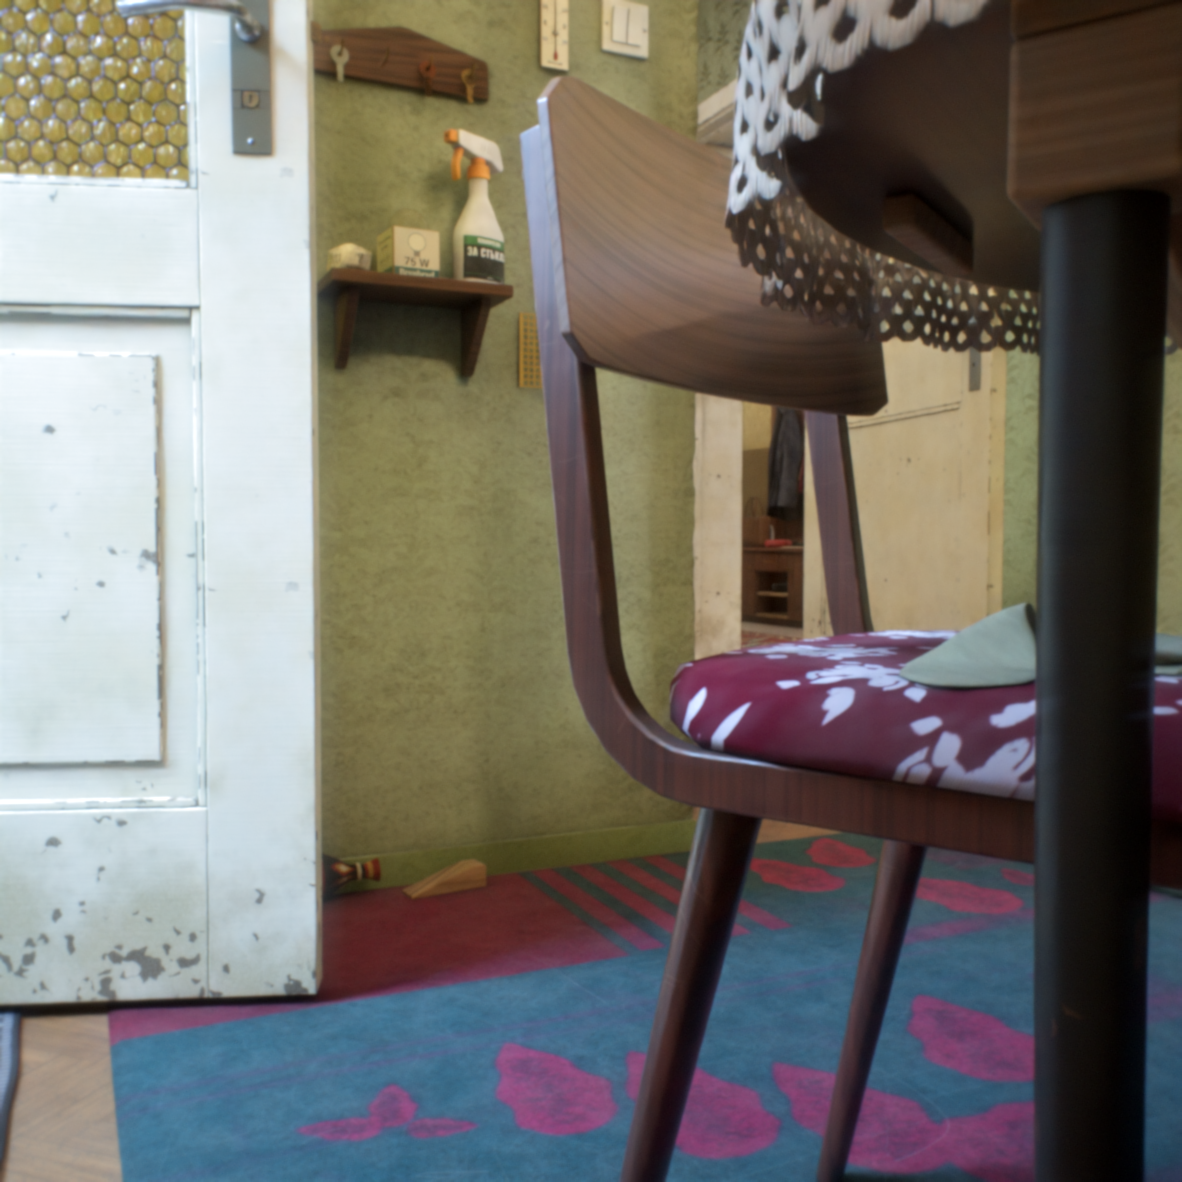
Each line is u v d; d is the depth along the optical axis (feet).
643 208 2.398
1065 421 1.339
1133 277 1.304
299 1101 3.564
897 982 4.522
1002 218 2.525
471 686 5.983
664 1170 2.209
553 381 2.224
